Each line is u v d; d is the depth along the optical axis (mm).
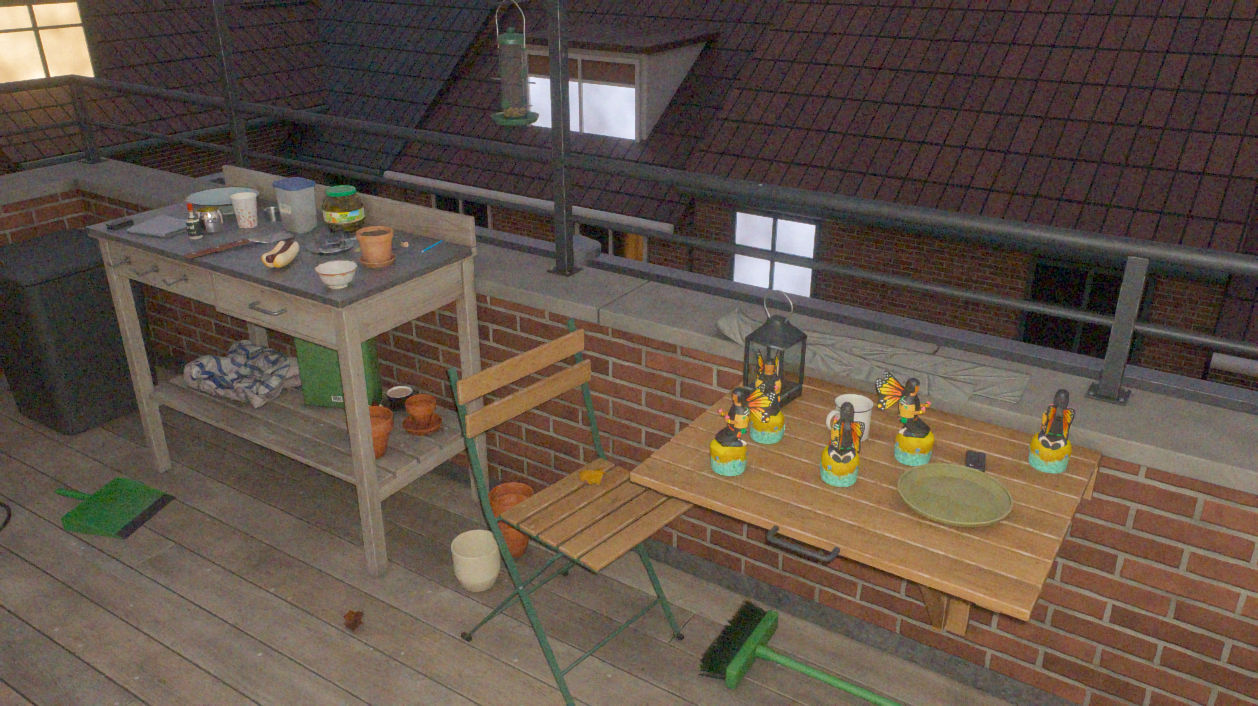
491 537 2847
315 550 2991
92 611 2748
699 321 2601
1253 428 2061
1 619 2724
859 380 2311
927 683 2473
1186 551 2055
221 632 2661
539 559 2941
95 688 2480
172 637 2646
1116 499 2097
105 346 3654
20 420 3764
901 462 2014
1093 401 2173
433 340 3156
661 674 2502
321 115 3328
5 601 2793
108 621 2709
